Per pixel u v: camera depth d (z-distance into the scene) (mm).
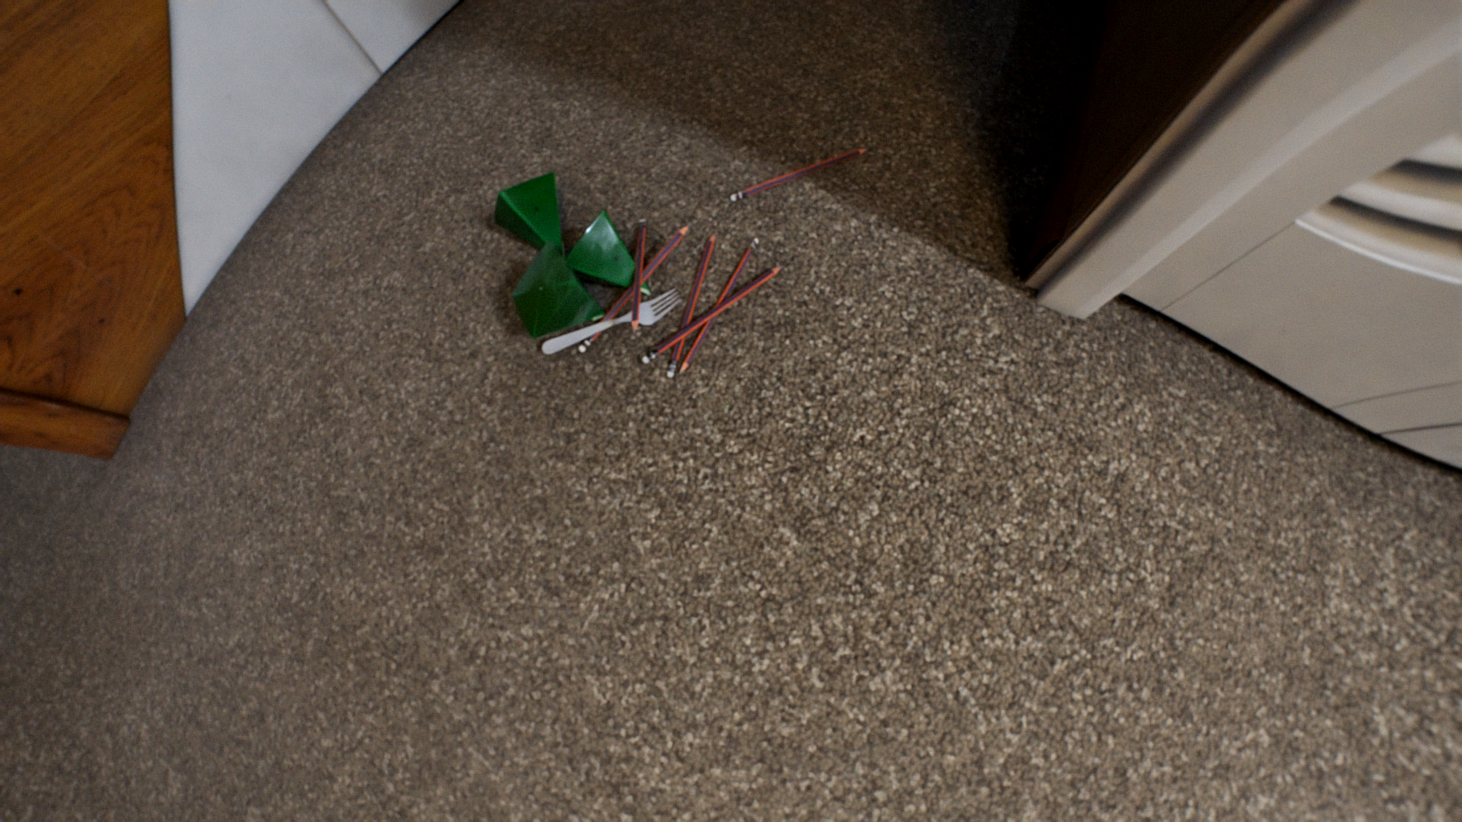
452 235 580
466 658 418
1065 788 314
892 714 356
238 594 475
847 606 387
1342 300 263
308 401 539
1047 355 423
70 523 562
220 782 409
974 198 486
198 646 463
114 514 548
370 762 399
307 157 705
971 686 352
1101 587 356
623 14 679
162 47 446
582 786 371
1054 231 388
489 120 642
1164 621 338
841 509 411
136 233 520
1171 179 256
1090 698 332
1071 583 362
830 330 463
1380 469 331
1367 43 150
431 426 499
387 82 732
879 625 378
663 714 381
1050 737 329
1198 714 309
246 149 613
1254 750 290
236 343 596
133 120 457
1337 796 270
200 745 425
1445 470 321
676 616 405
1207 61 204
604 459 458
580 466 459
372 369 536
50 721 463
